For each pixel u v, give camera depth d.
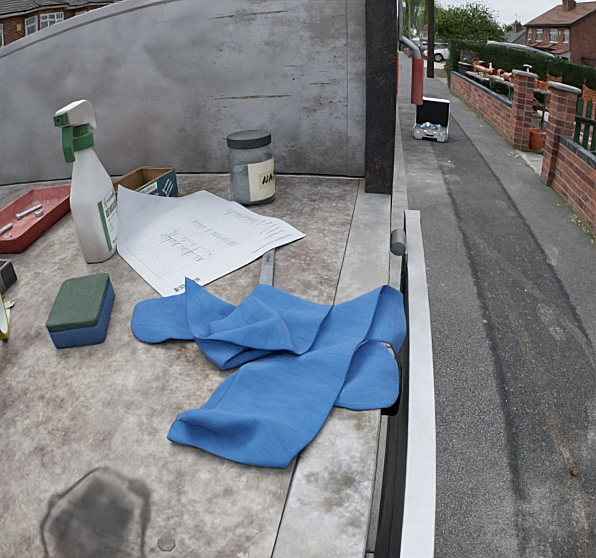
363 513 0.244
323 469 0.277
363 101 0.703
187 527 0.233
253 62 0.696
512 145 4.633
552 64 8.818
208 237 0.585
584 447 1.189
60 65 0.736
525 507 1.039
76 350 0.384
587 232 2.677
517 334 1.770
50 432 0.290
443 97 8.309
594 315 1.841
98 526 0.222
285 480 0.271
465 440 1.309
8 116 0.822
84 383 0.345
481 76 6.825
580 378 1.487
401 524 0.262
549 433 1.277
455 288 2.106
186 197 0.723
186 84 0.736
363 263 0.517
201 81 0.729
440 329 1.833
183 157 0.822
